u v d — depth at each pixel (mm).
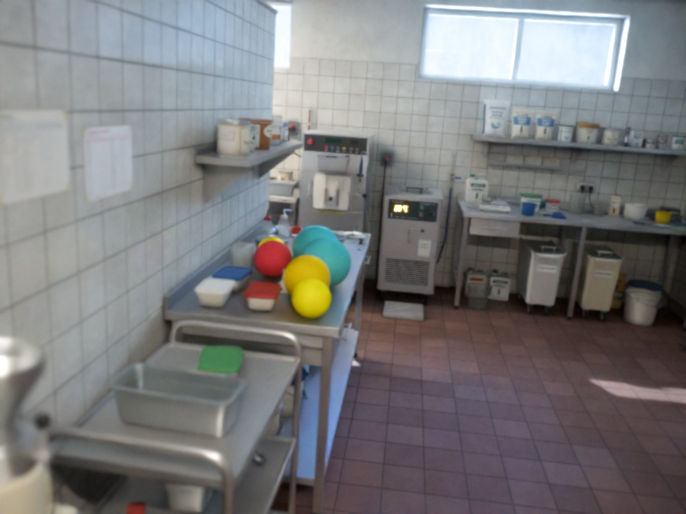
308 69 5695
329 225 5217
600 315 5347
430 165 5777
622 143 5526
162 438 1616
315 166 5110
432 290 5332
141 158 2070
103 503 1814
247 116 3354
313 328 2335
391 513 2635
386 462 3010
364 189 5109
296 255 2977
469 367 4190
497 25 8092
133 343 2140
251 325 2362
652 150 5272
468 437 3290
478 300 5686
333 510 2632
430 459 3060
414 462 3026
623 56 5364
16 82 1382
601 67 8068
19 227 1441
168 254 2390
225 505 1425
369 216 5960
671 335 5084
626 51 5351
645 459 3184
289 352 2434
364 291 5733
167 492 1788
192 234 2644
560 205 5710
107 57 1779
